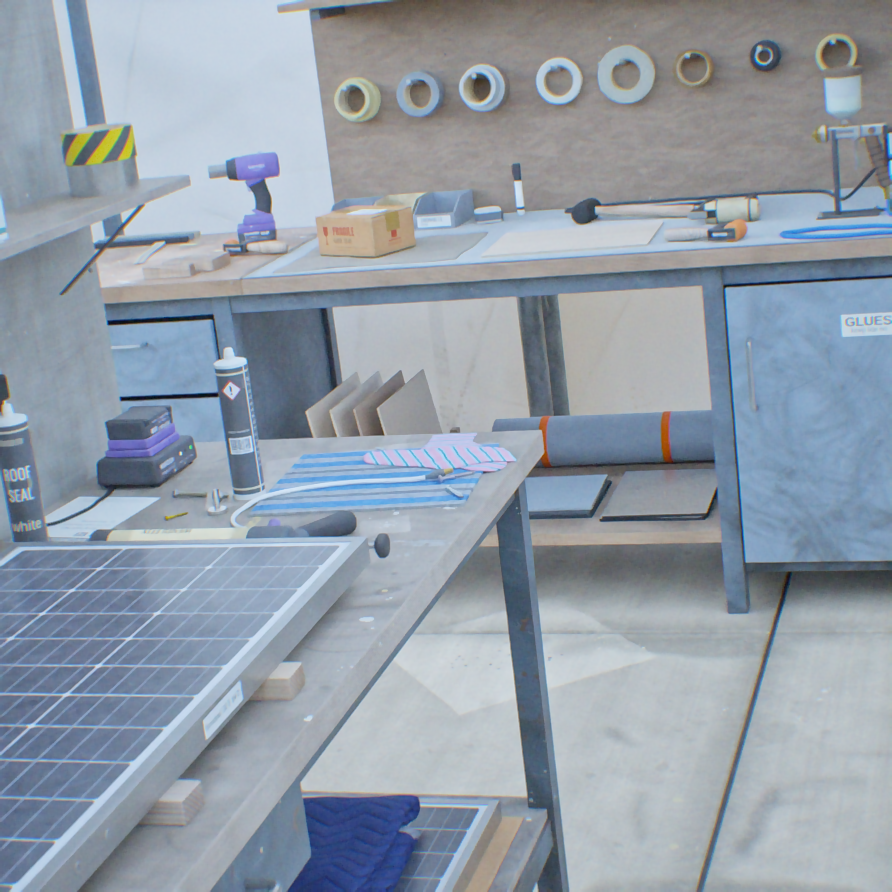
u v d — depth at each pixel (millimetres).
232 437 2763
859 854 3257
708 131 4786
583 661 4245
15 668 2046
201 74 5552
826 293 4120
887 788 3481
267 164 4961
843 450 4214
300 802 1997
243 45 5489
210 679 1950
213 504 2787
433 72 4942
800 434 4231
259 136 5559
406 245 4596
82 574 2340
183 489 2886
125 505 2833
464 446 2886
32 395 2922
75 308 3067
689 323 5360
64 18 5621
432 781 3735
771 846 3321
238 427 2757
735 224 4170
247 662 1979
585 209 4636
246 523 2674
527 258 4286
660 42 4753
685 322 5362
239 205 5643
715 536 4384
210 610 2156
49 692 1966
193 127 5613
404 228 4585
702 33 4718
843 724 3769
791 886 3179
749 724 3830
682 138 4810
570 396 5525
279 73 5482
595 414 5520
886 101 4642
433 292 4394
